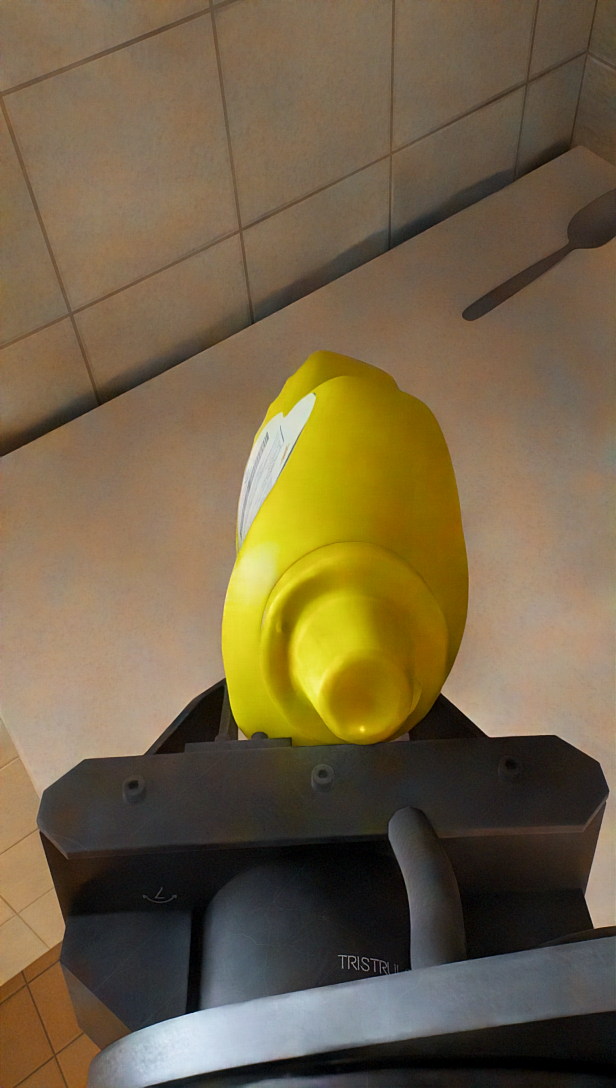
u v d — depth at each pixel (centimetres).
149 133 63.5
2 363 67.8
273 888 18.2
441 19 72.4
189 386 71.9
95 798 17.8
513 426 67.2
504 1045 6.8
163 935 19.1
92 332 70.7
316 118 70.9
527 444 66.2
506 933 19.0
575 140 89.8
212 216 70.7
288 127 69.9
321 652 17.3
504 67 79.4
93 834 17.2
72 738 55.3
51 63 57.0
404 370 71.3
